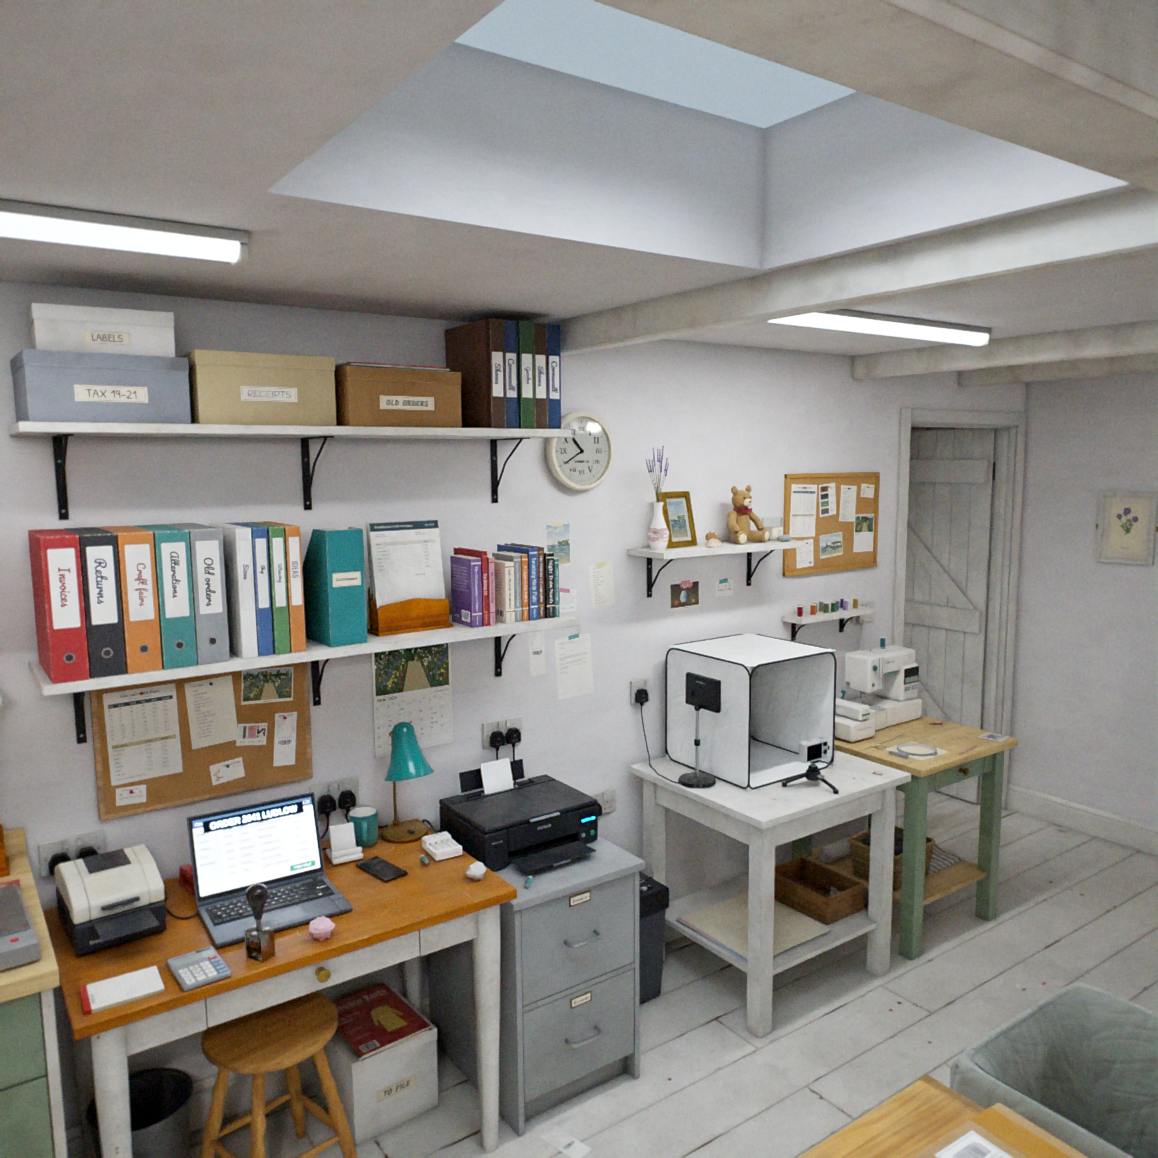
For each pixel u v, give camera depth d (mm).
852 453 3924
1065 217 1576
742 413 3534
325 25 905
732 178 2009
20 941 1748
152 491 2371
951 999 3169
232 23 899
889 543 4128
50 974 1727
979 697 4869
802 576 3820
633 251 1896
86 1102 2323
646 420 3270
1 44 940
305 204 1531
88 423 2017
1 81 1030
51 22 894
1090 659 4489
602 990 2662
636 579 3315
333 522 2653
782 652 3272
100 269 2026
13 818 2263
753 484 3605
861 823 4212
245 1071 2140
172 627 2140
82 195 1469
